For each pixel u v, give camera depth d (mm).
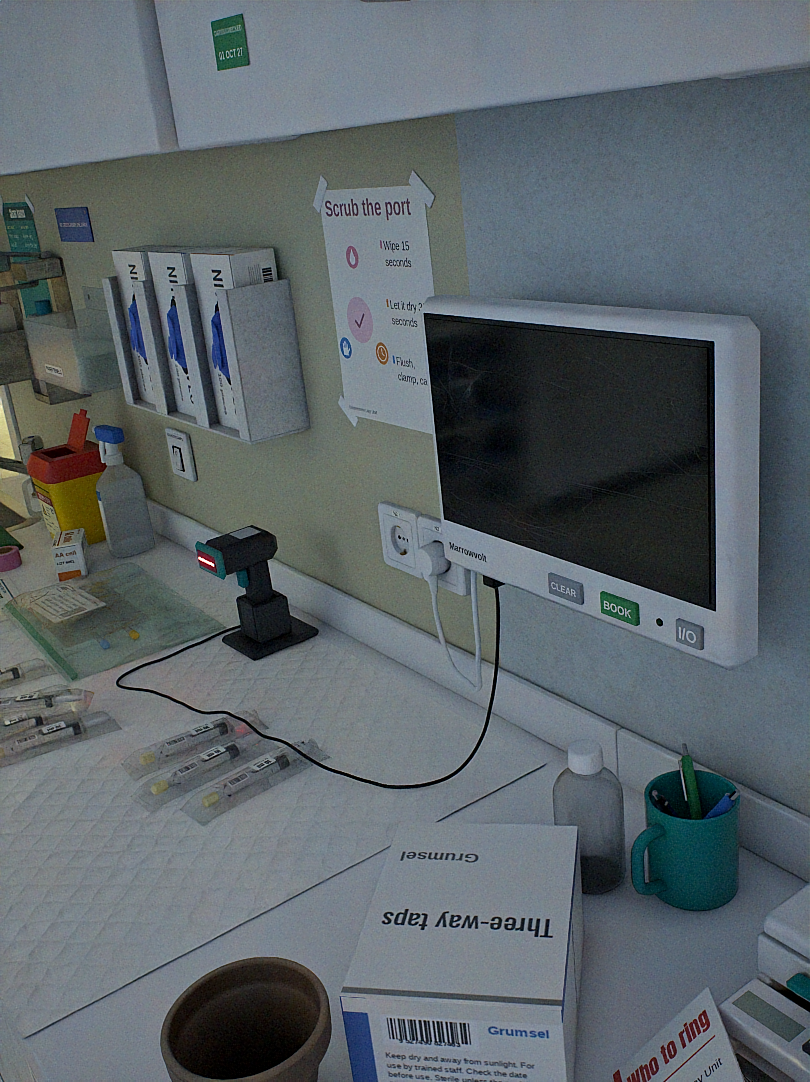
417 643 1374
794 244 792
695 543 817
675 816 915
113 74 831
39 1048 860
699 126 829
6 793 1219
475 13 518
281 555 1660
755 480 790
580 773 933
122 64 814
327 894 1001
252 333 1384
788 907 745
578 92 481
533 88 501
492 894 816
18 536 2115
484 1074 735
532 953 753
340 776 1181
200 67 748
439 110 560
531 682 1221
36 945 971
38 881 1060
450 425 1028
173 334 1539
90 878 1056
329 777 1182
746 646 831
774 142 781
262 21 669
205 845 1087
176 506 1961
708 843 899
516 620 1210
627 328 814
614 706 1114
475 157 1044
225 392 1483
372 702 1330
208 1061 766
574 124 930
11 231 2276
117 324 1685
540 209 993
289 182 1330
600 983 862
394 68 579
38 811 1178
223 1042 778
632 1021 823
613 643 1086
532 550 985
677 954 883
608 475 872
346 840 1071
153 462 1991
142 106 806
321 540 1537
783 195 788
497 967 744
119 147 861
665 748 1061
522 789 1127
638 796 1094
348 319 1309
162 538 2012
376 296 1248
